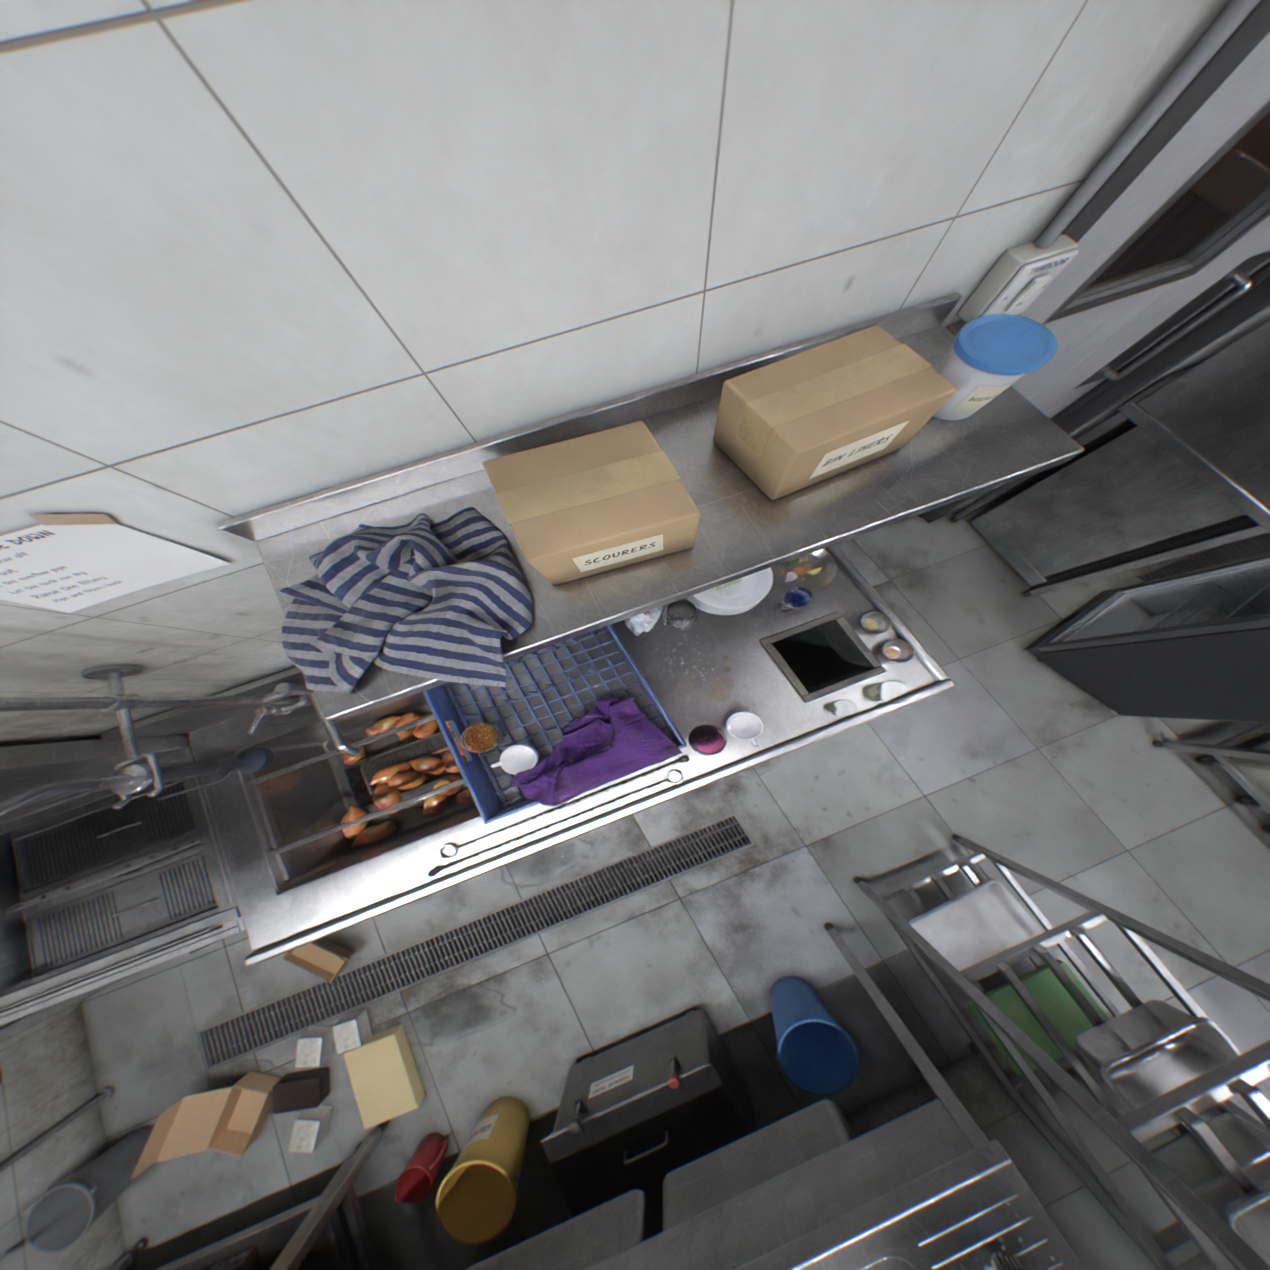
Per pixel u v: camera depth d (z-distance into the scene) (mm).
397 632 417
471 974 1563
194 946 891
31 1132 1337
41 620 495
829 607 1073
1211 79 365
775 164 312
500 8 204
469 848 929
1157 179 542
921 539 2040
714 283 388
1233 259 806
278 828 990
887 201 372
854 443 419
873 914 1591
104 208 219
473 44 211
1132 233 626
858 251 411
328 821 1114
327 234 260
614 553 413
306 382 341
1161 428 1215
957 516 2012
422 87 218
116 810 1062
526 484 393
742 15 234
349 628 422
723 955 1563
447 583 412
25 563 408
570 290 347
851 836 1670
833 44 260
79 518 381
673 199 310
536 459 401
